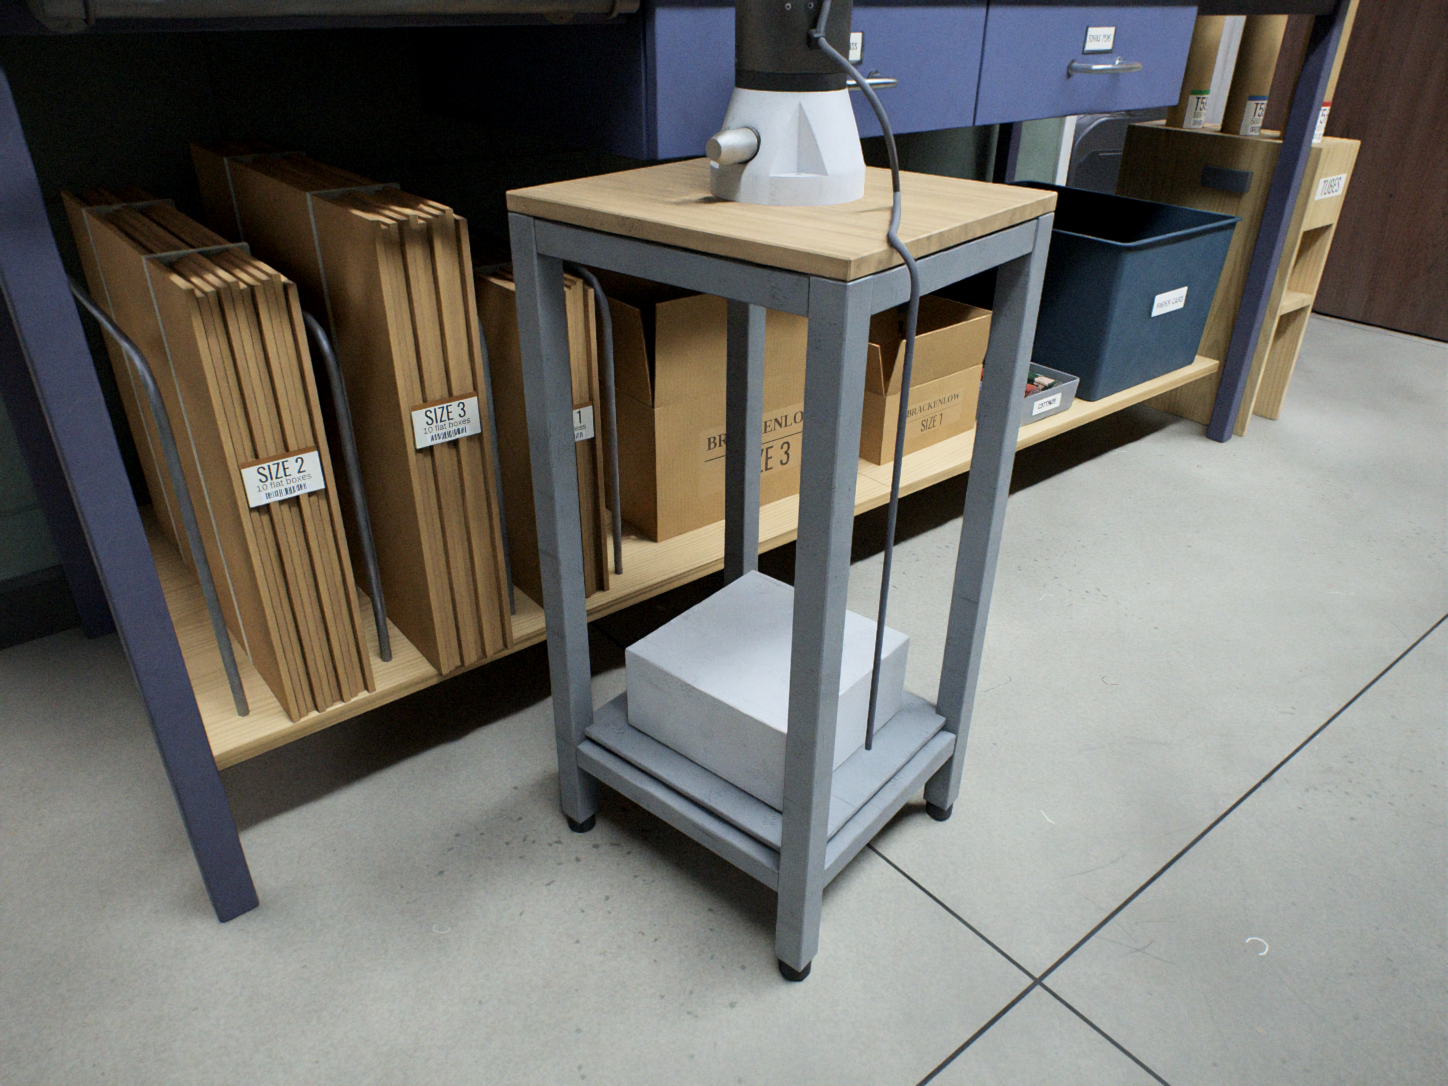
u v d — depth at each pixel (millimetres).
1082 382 1913
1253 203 2058
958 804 1219
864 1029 955
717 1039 944
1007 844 1163
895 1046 940
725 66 1007
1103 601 1624
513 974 1003
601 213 770
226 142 1301
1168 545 1789
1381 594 1654
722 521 1478
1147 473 2052
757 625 1097
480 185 1669
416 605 1137
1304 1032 957
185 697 928
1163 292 1904
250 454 937
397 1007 969
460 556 1099
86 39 1268
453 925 1054
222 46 1364
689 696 1014
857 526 1836
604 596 1295
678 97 987
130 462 1494
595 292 1171
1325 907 1088
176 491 946
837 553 761
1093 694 1411
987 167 2456
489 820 1186
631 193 828
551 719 1349
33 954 1014
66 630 1515
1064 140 2583
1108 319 1828
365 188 1031
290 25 778
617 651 1487
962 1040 946
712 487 1441
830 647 803
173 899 1078
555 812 1199
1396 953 1037
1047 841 1168
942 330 1592
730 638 1075
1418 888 1112
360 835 1162
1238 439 2213
